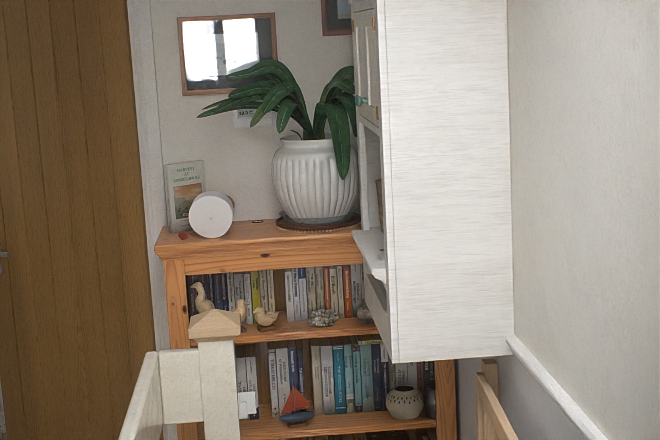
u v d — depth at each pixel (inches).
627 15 64.81
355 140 137.04
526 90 89.77
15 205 149.46
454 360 133.04
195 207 125.26
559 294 83.72
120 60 135.27
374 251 107.24
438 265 98.00
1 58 145.69
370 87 104.61
